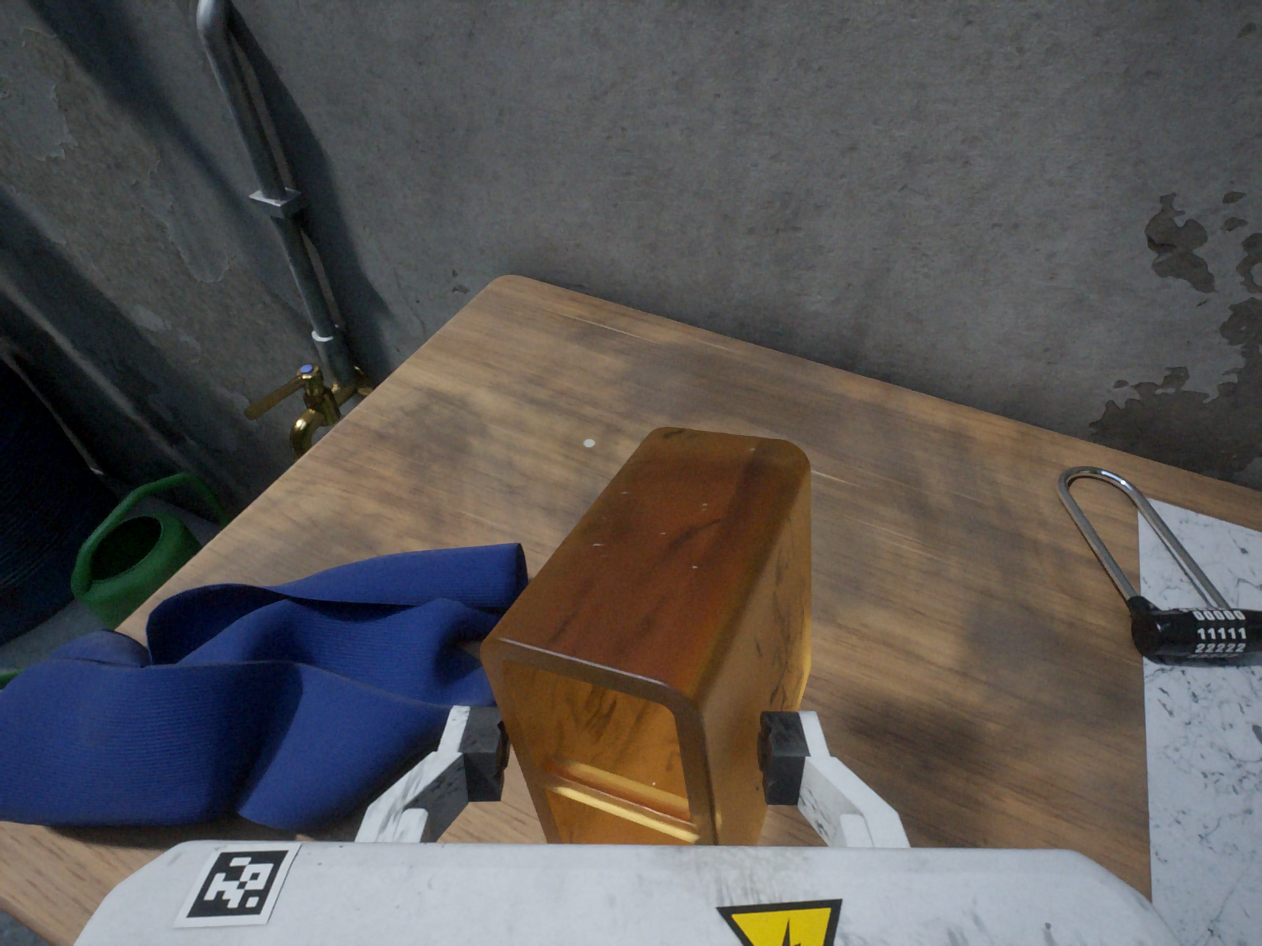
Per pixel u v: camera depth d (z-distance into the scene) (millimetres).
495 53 507
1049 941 128
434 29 514
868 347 541
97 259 944
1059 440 505
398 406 510
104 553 1209
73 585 1124
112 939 124
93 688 307
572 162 541
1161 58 357
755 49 433
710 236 534
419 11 510
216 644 333
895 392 535
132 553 1258
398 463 473
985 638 396
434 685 349
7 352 1318
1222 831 330
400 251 687
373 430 493
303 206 695
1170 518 457
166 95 677
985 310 483
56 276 1027
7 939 993
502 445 487
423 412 507
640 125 498
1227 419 464
